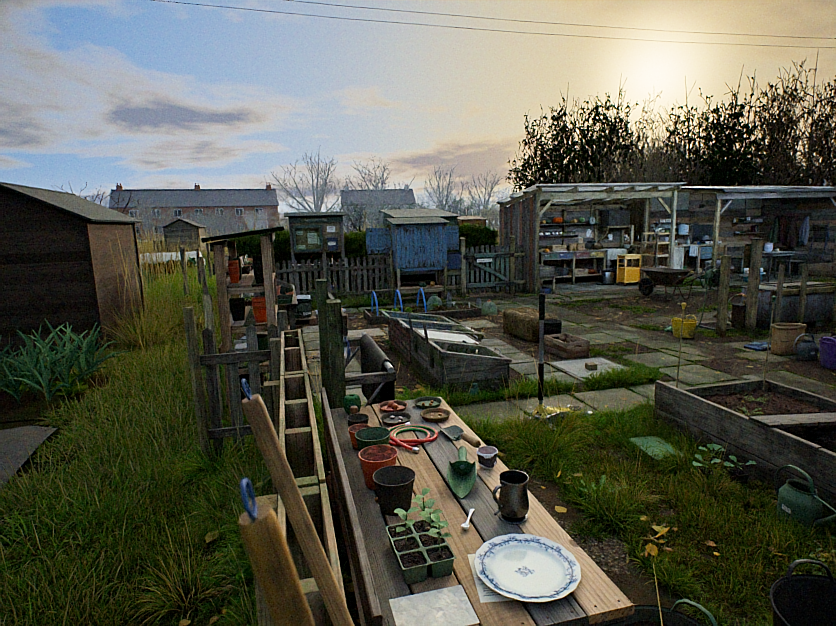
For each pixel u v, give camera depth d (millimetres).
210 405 3649
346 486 1529
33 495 3292
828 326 7656
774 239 14575
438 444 2061
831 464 2838
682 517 2847
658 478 3329
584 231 13894
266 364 4513
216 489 3060
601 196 11736
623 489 3211
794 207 14124
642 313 9120
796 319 7495
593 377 5216
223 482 3326
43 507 3153
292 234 11959
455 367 4986
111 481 3468
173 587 2356
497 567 1308
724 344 6769
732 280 13339
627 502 2819
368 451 1797
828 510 2862
